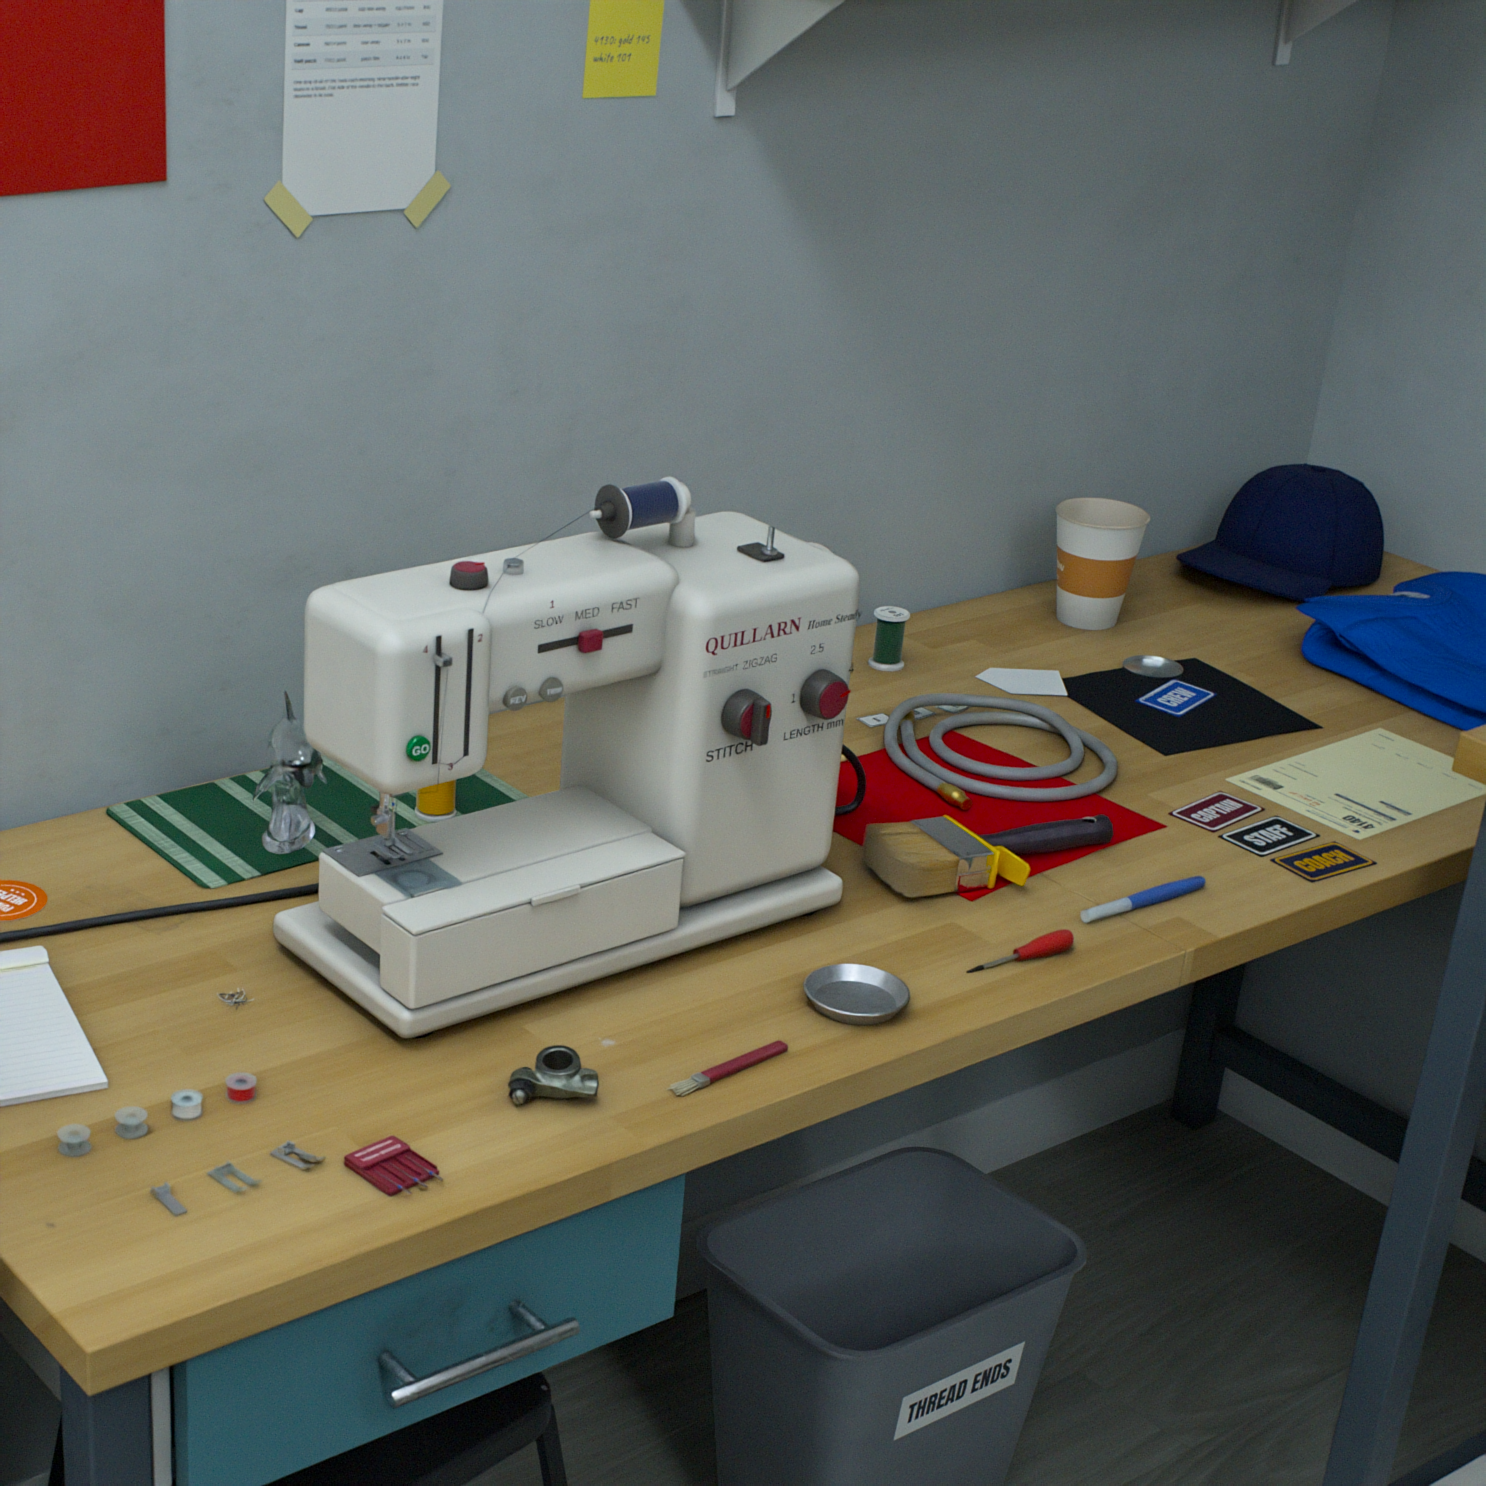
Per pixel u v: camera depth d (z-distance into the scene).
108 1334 1.442
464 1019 1.755
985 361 2.480
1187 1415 2.633
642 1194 1.683
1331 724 2.323
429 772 1.691
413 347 2.079
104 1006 1.770
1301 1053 3.058
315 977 1.820
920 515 2.513
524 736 2.217
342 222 1.993
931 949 1.900
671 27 2.103
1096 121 2.438
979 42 2.310
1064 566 2.495
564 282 2.143
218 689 2.101
